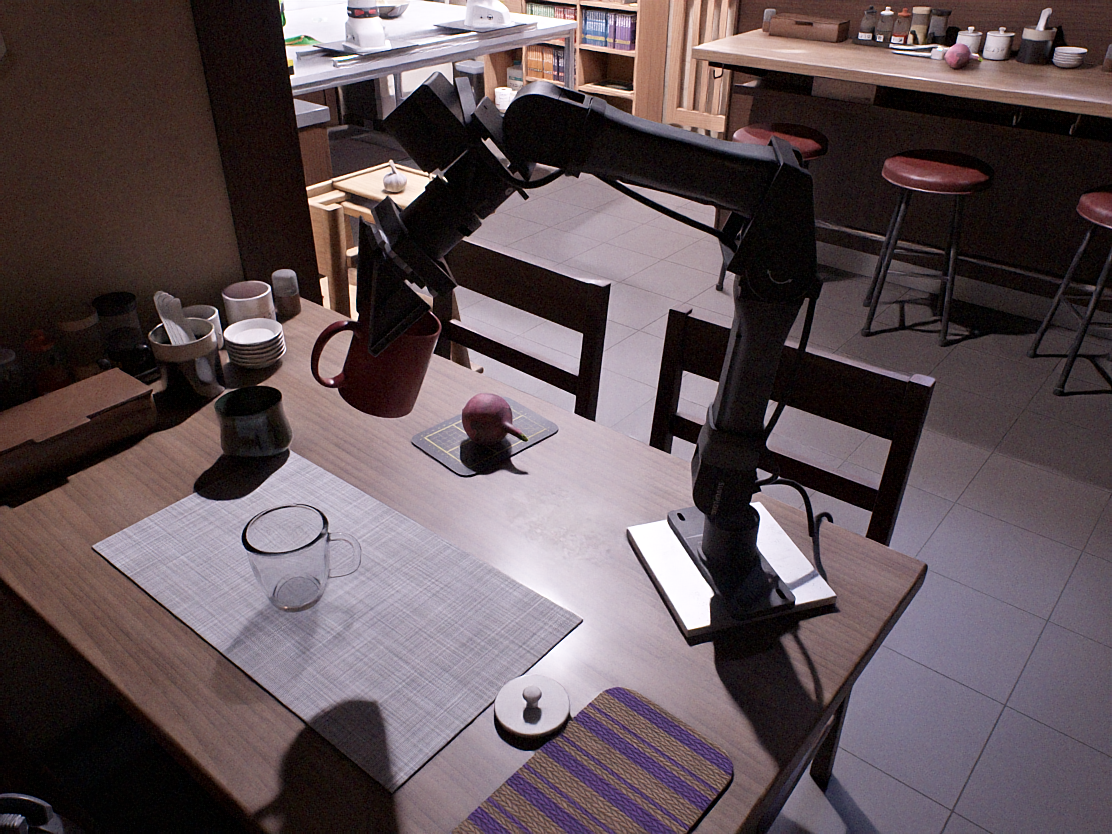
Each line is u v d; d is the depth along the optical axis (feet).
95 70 4.340
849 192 11.566
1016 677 6.101
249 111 4.985
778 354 2.904
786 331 2.849
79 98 4.326
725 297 11.280
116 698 3.021
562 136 2.617
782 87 11.278
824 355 4.430
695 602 3.262
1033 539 7.323
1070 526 7.466
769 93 11.015
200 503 3.802
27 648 5.079
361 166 15.825
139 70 4.497
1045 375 9.616
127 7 4.358
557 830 2.534
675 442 8.503
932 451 8.391
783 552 3.497
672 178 2.631
